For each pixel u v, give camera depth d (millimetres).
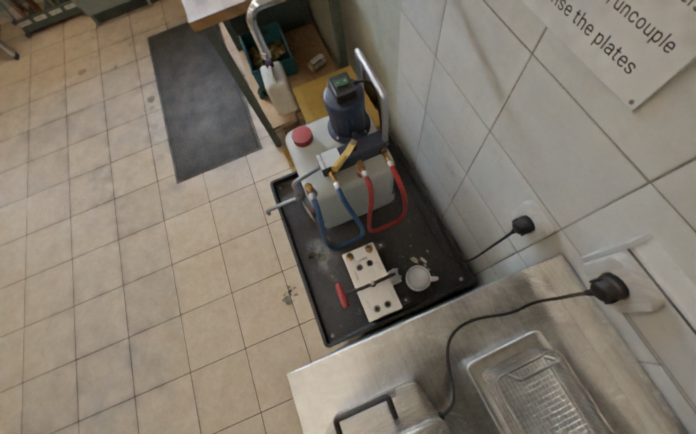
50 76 2395
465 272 1061
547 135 498
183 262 1700
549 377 575
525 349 585
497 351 596
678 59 292
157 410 1443
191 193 1857
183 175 1908
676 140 326
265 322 1532
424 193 1164
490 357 597
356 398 603
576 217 511
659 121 334
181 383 1474
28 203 1971
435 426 332
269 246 1675
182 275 1673
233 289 1612
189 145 1987
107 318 1634
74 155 2073
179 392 1461
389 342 632
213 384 1456
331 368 627
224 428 1385
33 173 2058
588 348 588
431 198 1217
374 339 638
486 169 724
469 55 608
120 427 1435
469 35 583
